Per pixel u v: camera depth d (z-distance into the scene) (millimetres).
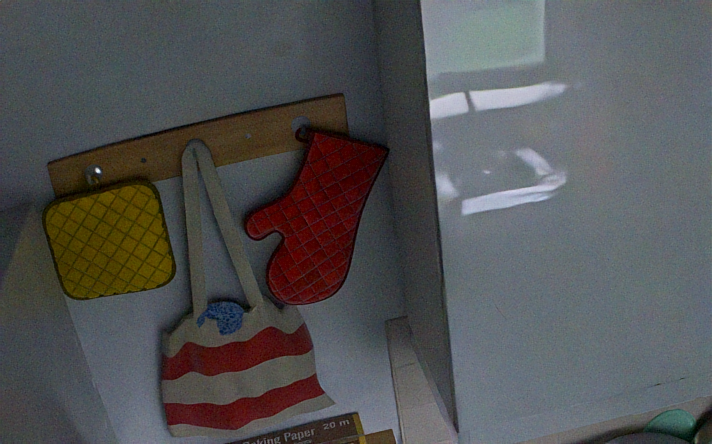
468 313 1146
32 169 1140
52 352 1100
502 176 1039
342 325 1486
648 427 1848
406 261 1367
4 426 840
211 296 1373
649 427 1848
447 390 1266
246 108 1205
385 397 1607
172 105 1163
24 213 1083
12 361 912
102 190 1156
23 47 1024
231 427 1439
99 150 1149
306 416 1578
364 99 1255
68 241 1185
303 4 1135
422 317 1337
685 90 1037
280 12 1132
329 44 1185
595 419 1340
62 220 1161
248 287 1338
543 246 1118
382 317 1501
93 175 1156
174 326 1383
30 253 1063
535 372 1241
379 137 1300
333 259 1356
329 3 1146
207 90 1168
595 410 1328
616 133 1048
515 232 1093
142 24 1073
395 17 1014
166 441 1513
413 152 1099
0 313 895
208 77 1156
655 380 1323
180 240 1297
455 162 1009
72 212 1157
